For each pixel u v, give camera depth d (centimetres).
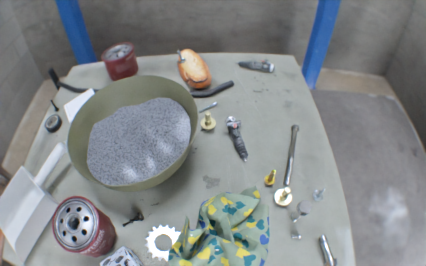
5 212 34.8
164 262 35.1
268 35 153.7
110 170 39.8
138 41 156.9
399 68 146.9
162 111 48.7
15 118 138.5
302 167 45.8
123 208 41.1
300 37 152.7
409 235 79.2
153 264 34.8
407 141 117.3
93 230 30.0
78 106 52.9
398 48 142.3
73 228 31.0
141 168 40.7
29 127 141.9
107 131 46.6
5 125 125.7
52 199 38.0
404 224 83.9
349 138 120.5
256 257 29.9
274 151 48.4
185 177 45.2
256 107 56.2
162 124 46.7
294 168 45.8
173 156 42.7
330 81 164.1
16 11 111.5
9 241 33.1
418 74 121.7
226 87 59.3
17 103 140.1
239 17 142.8
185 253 33.9
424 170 102.1
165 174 36.9
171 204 41.8
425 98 116.9
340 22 136.7
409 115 140.4
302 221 38.8
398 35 132.5
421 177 99.4
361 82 165.7
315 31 118.6
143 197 42.6
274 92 59.5
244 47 163.4
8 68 122.7
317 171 45.1
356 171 107.0
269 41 158.0
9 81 126.5
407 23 119.7
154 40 157.2
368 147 116.0
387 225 85.9
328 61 168.4
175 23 146.5
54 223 30.0
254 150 48.7
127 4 130.8
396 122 127.9
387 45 144.0
